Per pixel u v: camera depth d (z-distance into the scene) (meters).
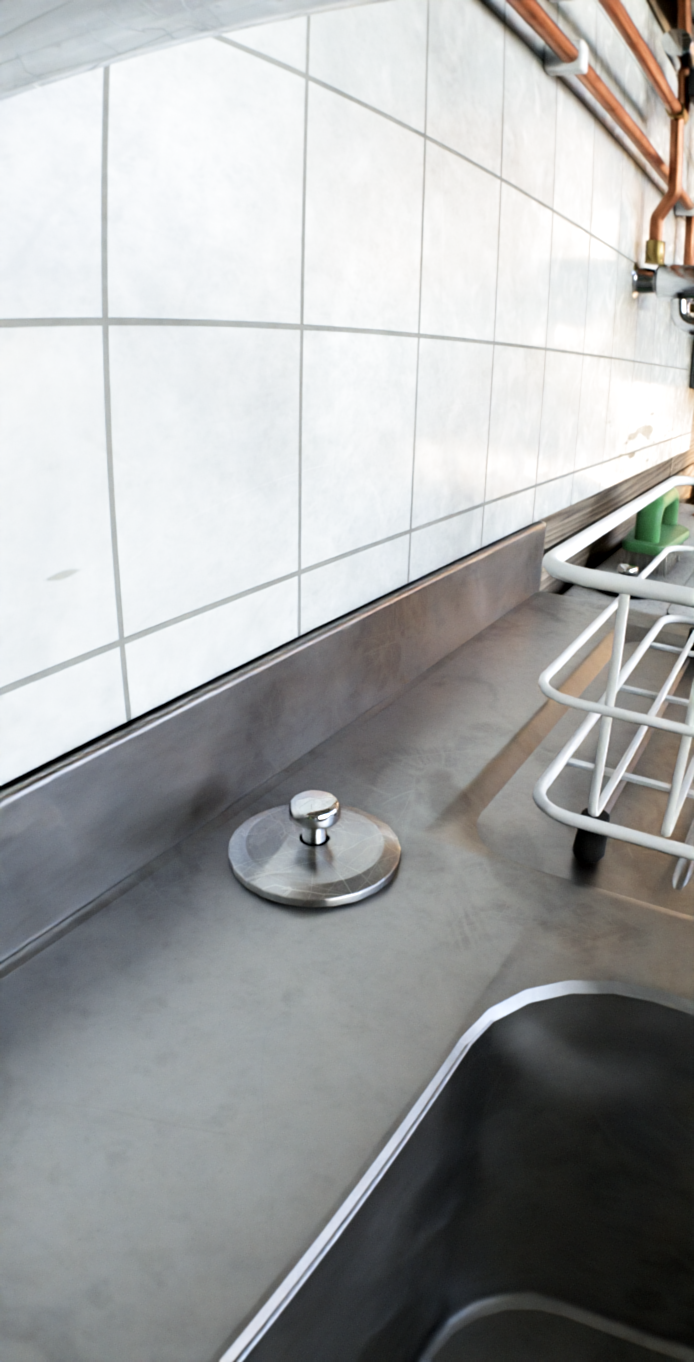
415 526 0.448
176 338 0.259
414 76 0.339
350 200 0.323
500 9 0.397
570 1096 0.265
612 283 0.703
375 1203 0.186
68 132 0.197
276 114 0.268
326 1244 0.165
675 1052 0.243
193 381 0.272
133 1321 0.141
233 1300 0.148
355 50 0.296
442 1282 0.278
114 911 0.278
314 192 0.300
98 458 0.244
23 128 0.185
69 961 0.252
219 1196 0.175
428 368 0.420
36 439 0.222
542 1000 0.247
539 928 0.275
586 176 0.584
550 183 0.518
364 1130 0.196
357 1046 0.224
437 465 0.455
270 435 0.317
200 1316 0.144
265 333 0.298
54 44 0.086
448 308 0.424
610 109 0.547
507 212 0.465
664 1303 0.274
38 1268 0.151
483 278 0.455
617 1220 0.275
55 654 0.248
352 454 0.374
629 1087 0.256
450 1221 0.261
